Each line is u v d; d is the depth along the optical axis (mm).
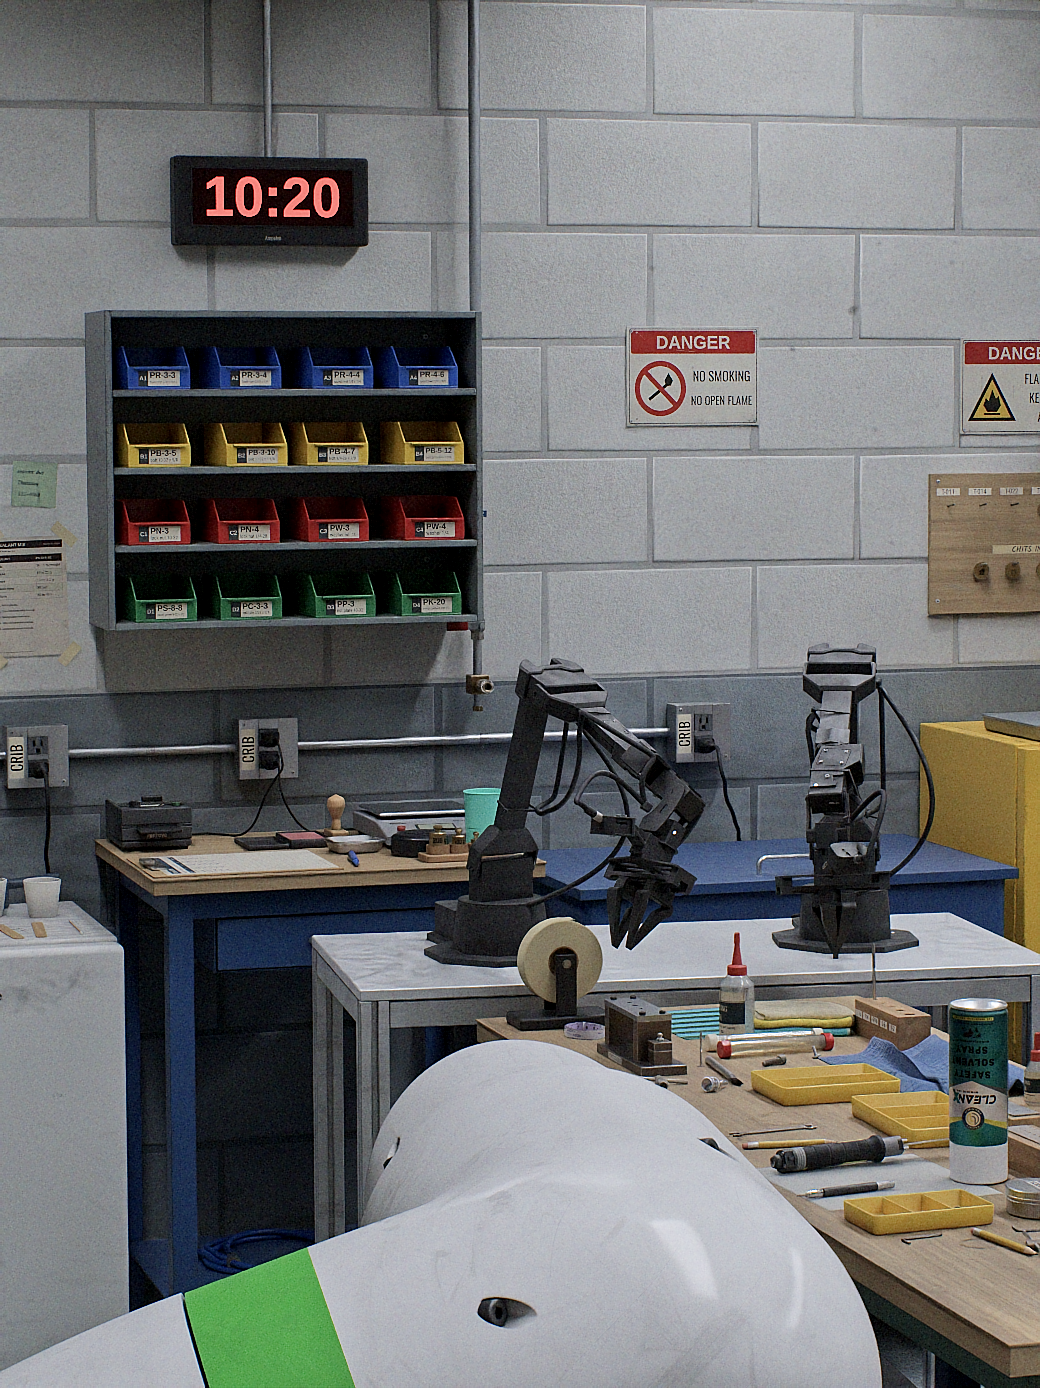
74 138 5735
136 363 5772
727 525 6136
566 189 5997
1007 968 4744
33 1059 5314
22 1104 5314
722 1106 3941
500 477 6003
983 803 6007
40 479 5760
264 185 5787
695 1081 4086
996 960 4780
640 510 6086
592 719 4500
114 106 5751
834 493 6193
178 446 5634
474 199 5891
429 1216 865
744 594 6158
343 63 5859
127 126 5758
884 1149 3624
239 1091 5950
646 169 6038
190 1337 843
